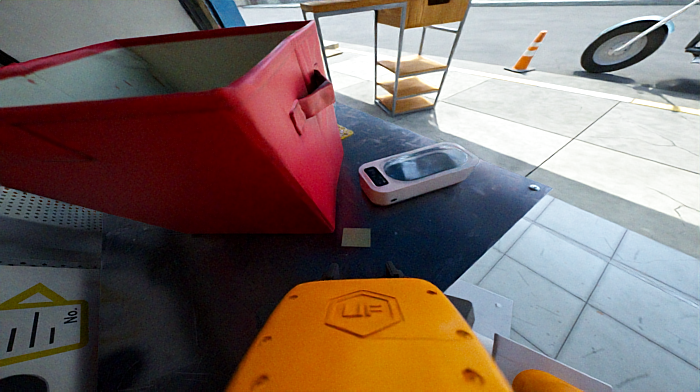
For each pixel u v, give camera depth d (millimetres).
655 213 993
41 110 87
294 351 70
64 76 207
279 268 281
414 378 57
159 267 297
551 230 975
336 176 369
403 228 310
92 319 274
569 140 1442
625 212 1010
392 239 298
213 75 293
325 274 186
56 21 741
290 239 312
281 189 164
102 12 785
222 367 211
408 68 1576
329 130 305
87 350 246
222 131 101
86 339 253
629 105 1702
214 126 97
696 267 814
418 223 314
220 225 274
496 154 1400
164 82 305
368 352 67
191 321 244
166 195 176
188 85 309
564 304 763
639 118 1560
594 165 1252
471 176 375
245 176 143
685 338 670
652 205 1025
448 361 64
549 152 1370
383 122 542
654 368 628
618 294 771
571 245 917
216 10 2244
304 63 183
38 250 321
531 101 1888
